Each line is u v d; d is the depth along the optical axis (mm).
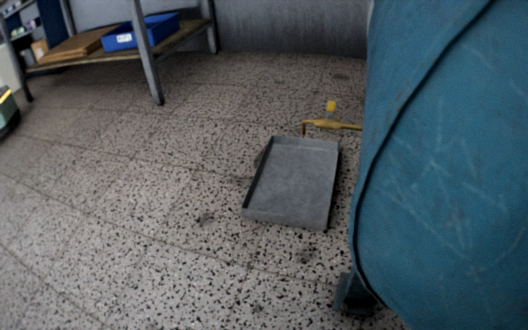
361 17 1458
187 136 1184
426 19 147
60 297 669
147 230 850
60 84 1915
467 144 117
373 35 330
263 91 1398
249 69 1600
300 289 684
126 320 633
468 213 121
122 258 777
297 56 1691
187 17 1771
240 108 1302
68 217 903
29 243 815
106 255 785
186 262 763
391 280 201
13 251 785
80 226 871
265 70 1573
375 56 270
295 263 739
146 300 679
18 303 632
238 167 1023
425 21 147
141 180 1016
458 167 123
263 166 1006
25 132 1429
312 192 908
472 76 108
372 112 209
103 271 743
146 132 1238
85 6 1881
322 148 1044
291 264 738
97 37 1590
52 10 1825
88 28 2030
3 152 1301
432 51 121
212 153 1090
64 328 596
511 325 114
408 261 170
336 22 1528
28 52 2080
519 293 105
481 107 108
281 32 1676
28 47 2301
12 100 1454
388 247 189
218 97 1394
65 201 964
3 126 1365
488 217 111
